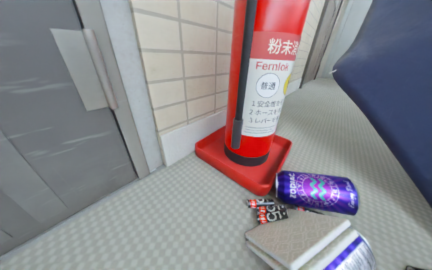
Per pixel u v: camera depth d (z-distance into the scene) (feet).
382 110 0.969
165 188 0.892
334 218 0.552
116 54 0.630
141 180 0.953
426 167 0.773
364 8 5.193
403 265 0.590
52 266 0.532
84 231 0.650
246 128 0.933
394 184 1.005
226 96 1.373
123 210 0.752
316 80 5.848
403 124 0.882
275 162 1.148
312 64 4.423
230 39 1.133
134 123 0.780
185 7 0.761
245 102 0.856
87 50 0.531
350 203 0.645
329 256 0.417
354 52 1.177
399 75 0.906
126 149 0.846
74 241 0.612
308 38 3.067
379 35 1.110
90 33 0.501
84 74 0.548
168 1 0.685
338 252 0.431
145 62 0.704
